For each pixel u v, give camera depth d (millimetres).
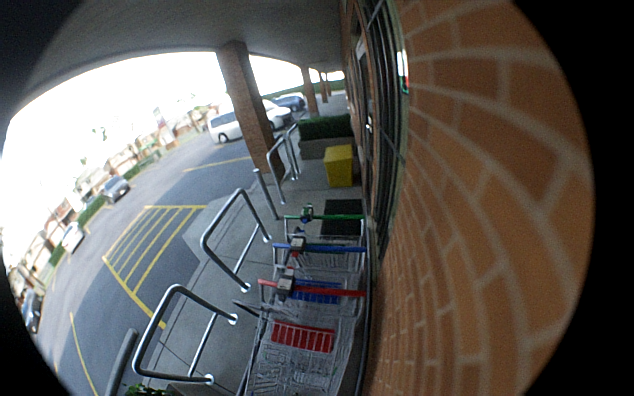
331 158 2713
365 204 2503
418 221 388
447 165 229
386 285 714
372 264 1152
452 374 94
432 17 105
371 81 821
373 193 1387
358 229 2166
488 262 116
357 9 519
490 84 77
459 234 194
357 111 2459
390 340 456
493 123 96
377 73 707
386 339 511
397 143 602
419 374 179
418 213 389
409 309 364
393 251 652
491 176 118
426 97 254
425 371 165
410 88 322
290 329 665
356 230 2161
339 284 795
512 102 55
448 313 178
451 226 222
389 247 736
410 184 449
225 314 1404
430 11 98
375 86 802
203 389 786
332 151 2931
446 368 115
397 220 611
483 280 118
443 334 169
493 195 116
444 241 243
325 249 894
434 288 253
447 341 149
